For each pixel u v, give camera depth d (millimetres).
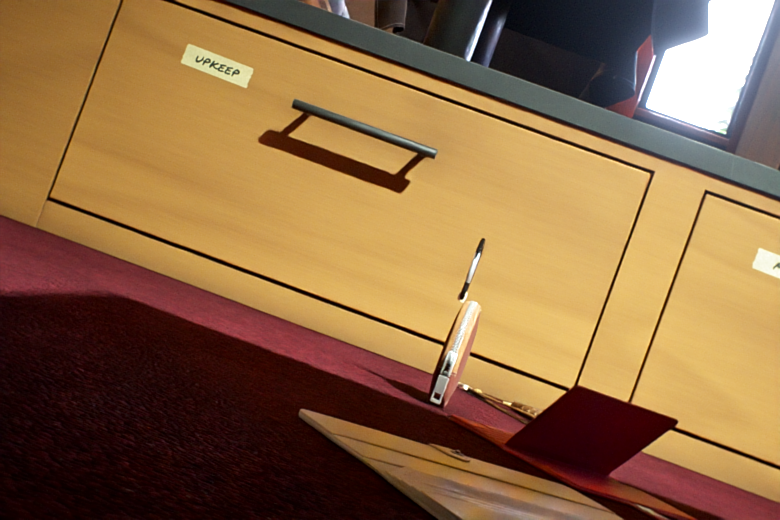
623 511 709
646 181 1300
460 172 1310
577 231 1301
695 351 1291
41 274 847
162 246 1326
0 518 272
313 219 1315
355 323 1313
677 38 2498
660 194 1299
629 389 1292
